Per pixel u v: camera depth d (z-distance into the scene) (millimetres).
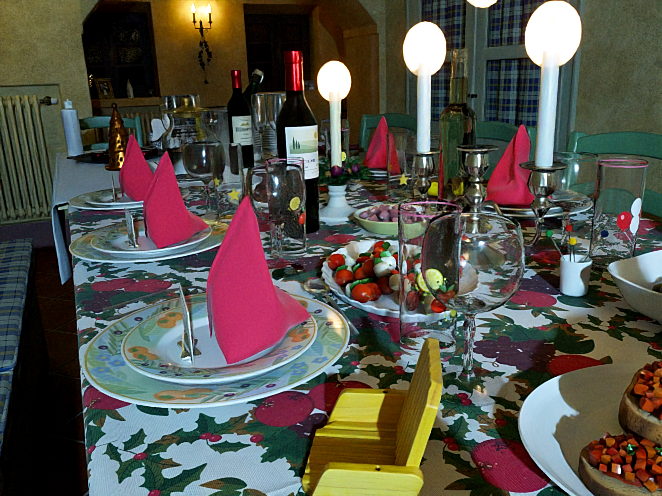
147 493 409
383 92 4543
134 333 612
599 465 384
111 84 5576
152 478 425
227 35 5682
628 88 2601
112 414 505
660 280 706
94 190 1577
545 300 728
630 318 668
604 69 2700
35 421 1607
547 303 718
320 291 778
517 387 531
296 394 531
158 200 983
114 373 544
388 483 372
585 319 669
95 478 426
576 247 938
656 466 370
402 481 370
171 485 417
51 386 2089
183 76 5607
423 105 907
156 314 657
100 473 429
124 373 547
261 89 6202
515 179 1120
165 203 983
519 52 3137
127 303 746
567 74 2883
